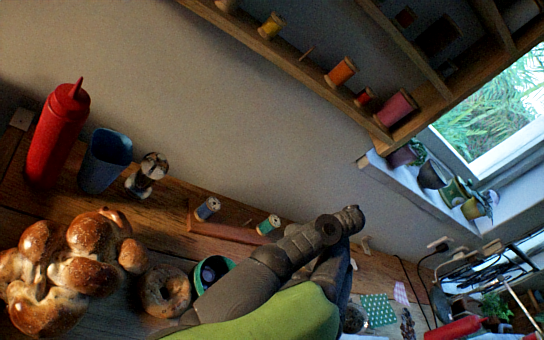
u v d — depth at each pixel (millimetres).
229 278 146
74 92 353
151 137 589
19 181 428
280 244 162
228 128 595
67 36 415
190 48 463
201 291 504
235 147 635
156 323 457
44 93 480
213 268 585
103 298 426
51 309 326
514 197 1091
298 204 815
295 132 622
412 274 1130
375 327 798
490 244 1223
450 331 882
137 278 479
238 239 653
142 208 557
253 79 520
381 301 888
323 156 685
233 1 364
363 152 690
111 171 458
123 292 451
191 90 521
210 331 126
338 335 156
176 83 507
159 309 448
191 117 565
